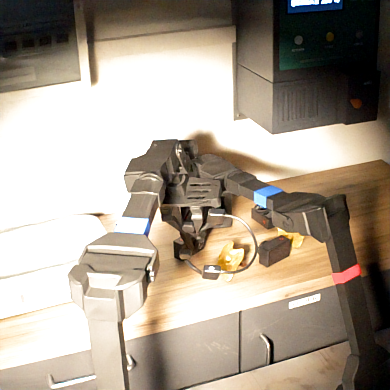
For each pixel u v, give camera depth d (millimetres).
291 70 1363
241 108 1552
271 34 1318
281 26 1307
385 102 1743
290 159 1707
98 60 1407
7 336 1149
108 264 801
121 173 1546
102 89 1439
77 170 1501
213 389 1196
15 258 1324
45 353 1126
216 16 1461
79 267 787
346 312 989
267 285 1274
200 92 1530
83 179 1516
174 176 1086
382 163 1790
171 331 1224
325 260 1347
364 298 999
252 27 1400
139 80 1462
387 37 1655
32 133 1423
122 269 789
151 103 1497
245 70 1484
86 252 839
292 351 1372
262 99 1426
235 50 1511
